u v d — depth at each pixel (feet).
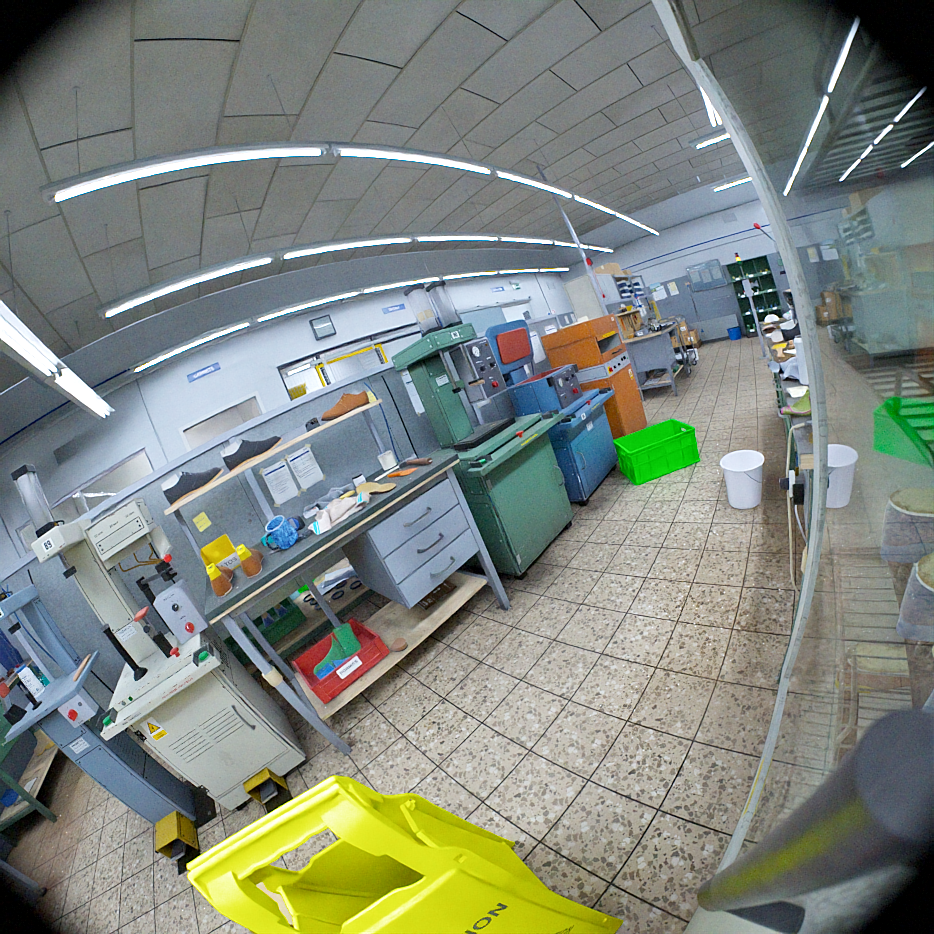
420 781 3.188
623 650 3.992
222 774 2.904
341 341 15.515
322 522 4.120
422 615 5.520
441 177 10.681
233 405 12.380
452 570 5.151
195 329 11.144
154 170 2.637
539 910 0.779
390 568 4.510
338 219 11.131
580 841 1.940
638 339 13.047
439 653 5.448
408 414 7.596
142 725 2.410
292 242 11.166
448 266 19.833
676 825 1.678
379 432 7.144
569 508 7.416
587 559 6.244
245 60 2.751
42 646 2.654
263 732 3.409
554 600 5.600
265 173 6.516
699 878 1.136
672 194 17.132
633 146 10.273
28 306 4.296
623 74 5.405
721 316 20.192
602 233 23.359
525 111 7.292
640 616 4.387
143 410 9.925
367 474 6.948
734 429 8.038
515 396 8.342
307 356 14.689
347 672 4.357
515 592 6.261
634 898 1.230
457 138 8.247
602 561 5.983
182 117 3.242
